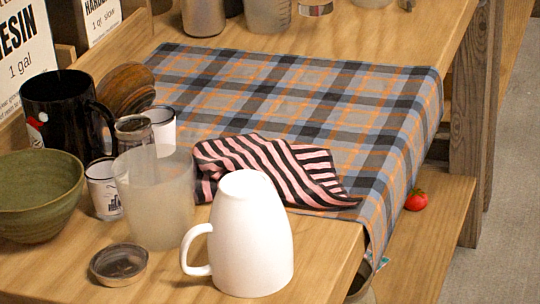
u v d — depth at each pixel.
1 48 1.117
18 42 1.147
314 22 1.445
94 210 1.035
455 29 1.391
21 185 1.018
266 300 0.884
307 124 1.165
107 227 1.005
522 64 3.282
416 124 1.164
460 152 2.267
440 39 1.360
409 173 1.133
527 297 2.223
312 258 0.934
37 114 1.047
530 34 3.491
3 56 1.123
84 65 1.262
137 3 1.413
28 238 0.951
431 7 1.465
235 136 1.138
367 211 0.996
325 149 1.078
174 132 1.100
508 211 2.529
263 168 1.034
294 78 1.281
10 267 0.955
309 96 1.231
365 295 1.680
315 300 0.879
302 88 1.253
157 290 0.907
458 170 2.295
